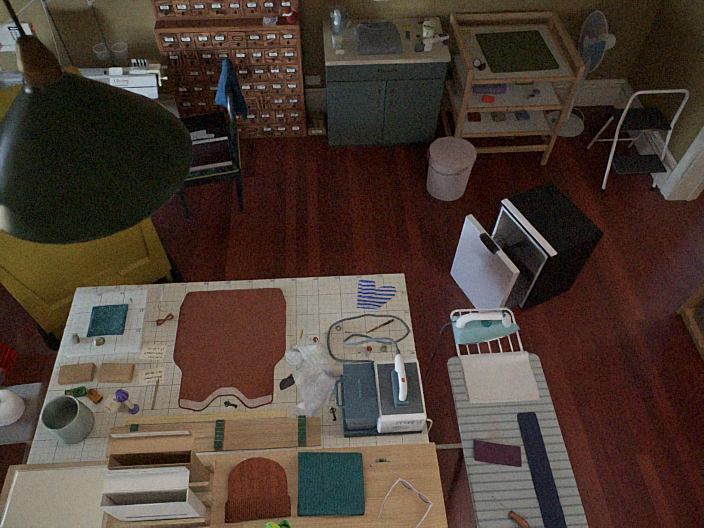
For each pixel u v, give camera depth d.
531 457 1.928
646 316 3.300
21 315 3.298
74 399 1.977
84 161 0.774
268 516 1.781
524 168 4.059
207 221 3.745
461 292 3.401
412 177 4.001
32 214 0.777
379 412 1.948
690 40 3.565
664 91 3.471
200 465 1.745
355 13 3.766
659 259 3.557
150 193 0.821
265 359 2.241
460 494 2.692
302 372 2.199
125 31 3.782
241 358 2.244
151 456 1.680
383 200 3.864
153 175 0.824
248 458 1.911
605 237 3.666
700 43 3.474
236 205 3.834
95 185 0.782
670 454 2.810
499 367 2.134
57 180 0.769
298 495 1.807
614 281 3.453
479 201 3.860
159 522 1.705
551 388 3.024
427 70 3.602
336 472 1.839
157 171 0.829
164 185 0.838
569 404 2.969
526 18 3.864
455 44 3.999
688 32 3.581
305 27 3.829
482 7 3.781
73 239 0.791
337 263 3.534
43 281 2.748
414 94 3.751
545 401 2.058
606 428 2.890
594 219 3.761
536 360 2.159
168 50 3.616
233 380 2.187
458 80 3.806
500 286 2.972
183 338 2.299
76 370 2.185
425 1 3.724
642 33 4.009
